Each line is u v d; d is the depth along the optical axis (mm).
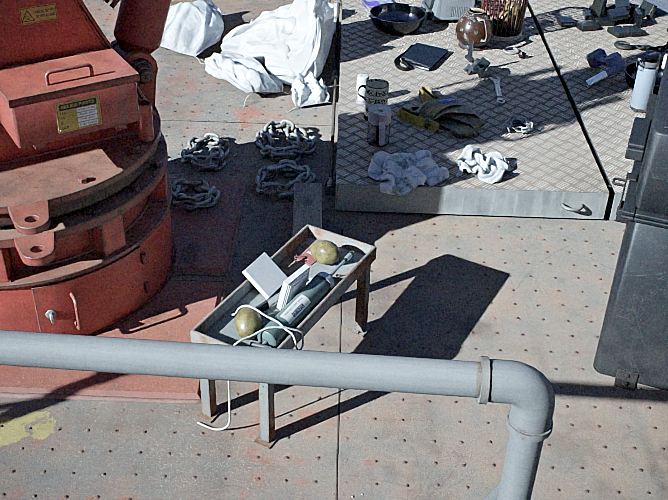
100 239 2682
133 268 2806
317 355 1229
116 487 2343
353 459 2443
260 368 1222
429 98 3917
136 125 2822
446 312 2972
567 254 3264
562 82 4231
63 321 2714
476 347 2833
